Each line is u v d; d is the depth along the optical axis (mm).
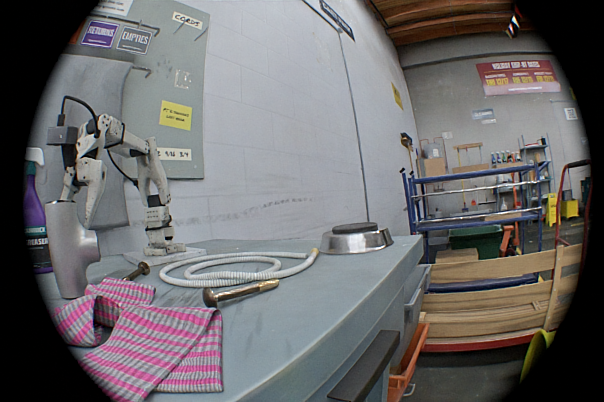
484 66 4368
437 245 2409
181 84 807
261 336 172
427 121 5330
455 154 5026
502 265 811
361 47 2821
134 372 91
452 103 4958
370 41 3315
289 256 465
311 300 244
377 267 335
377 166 2559
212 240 864
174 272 391
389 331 281
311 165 1522
